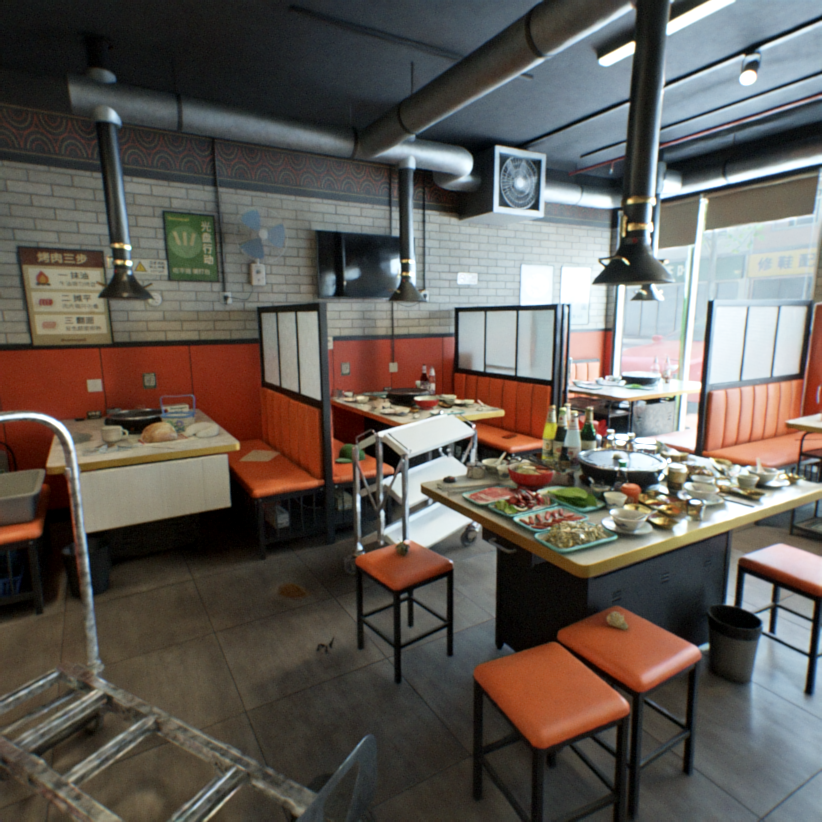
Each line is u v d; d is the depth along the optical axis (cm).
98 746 191.3
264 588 296.3
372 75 354.9
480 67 269.4
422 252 518.4
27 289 369.3
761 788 173.1
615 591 199.8
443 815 163.0
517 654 166.1
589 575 157.5
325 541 356.5
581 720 140.7
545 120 439.8
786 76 372.6
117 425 351.5
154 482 286.5
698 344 839.1
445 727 196.3
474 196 508.6
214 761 151.5
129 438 326.8
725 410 411.1
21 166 359.4
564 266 612.6
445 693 213.4
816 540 355.4
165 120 328.9
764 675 224.9
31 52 329.6
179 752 187.6
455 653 238.0
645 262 205.9
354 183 474.0
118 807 168.1
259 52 324.8
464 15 287.1
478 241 549.4
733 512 197.4
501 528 186.4
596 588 194.0
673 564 216.2
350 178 471.6
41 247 369.4
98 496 274.4
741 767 180.6
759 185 498.9
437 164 422.7
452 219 530.0
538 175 511.4
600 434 262.1
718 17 296.3
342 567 319.5
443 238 528.0
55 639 254.2
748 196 510.9
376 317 503.6
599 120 442.7
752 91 395.0
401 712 203.7
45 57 335.2
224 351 439.0
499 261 566.5
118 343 400.3
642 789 171.9
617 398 476.3
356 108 409.7
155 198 399.4
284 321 390.9
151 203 398.6
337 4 276.3
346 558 309.3
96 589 292.7
